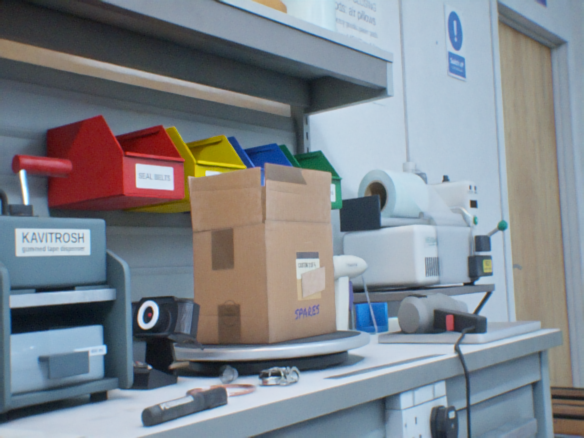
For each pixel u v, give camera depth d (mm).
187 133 1839
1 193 1139
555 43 4199
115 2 1304
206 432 847
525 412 1671
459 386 1407
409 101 2759
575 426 2527
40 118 1525
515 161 3735
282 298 1264
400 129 2725
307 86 2144
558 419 2563
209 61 1838
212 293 1296
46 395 958
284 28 1668
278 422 944
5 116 1465
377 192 2381
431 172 2885
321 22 1909
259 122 2053
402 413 1182
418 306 1649
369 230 2215
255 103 2108
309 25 1734
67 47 1522
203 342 1304
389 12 2724
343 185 2417
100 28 1589
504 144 3411
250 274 1251
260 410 920
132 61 1650
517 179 3738
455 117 3078
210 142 1692
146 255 1711
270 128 2078
